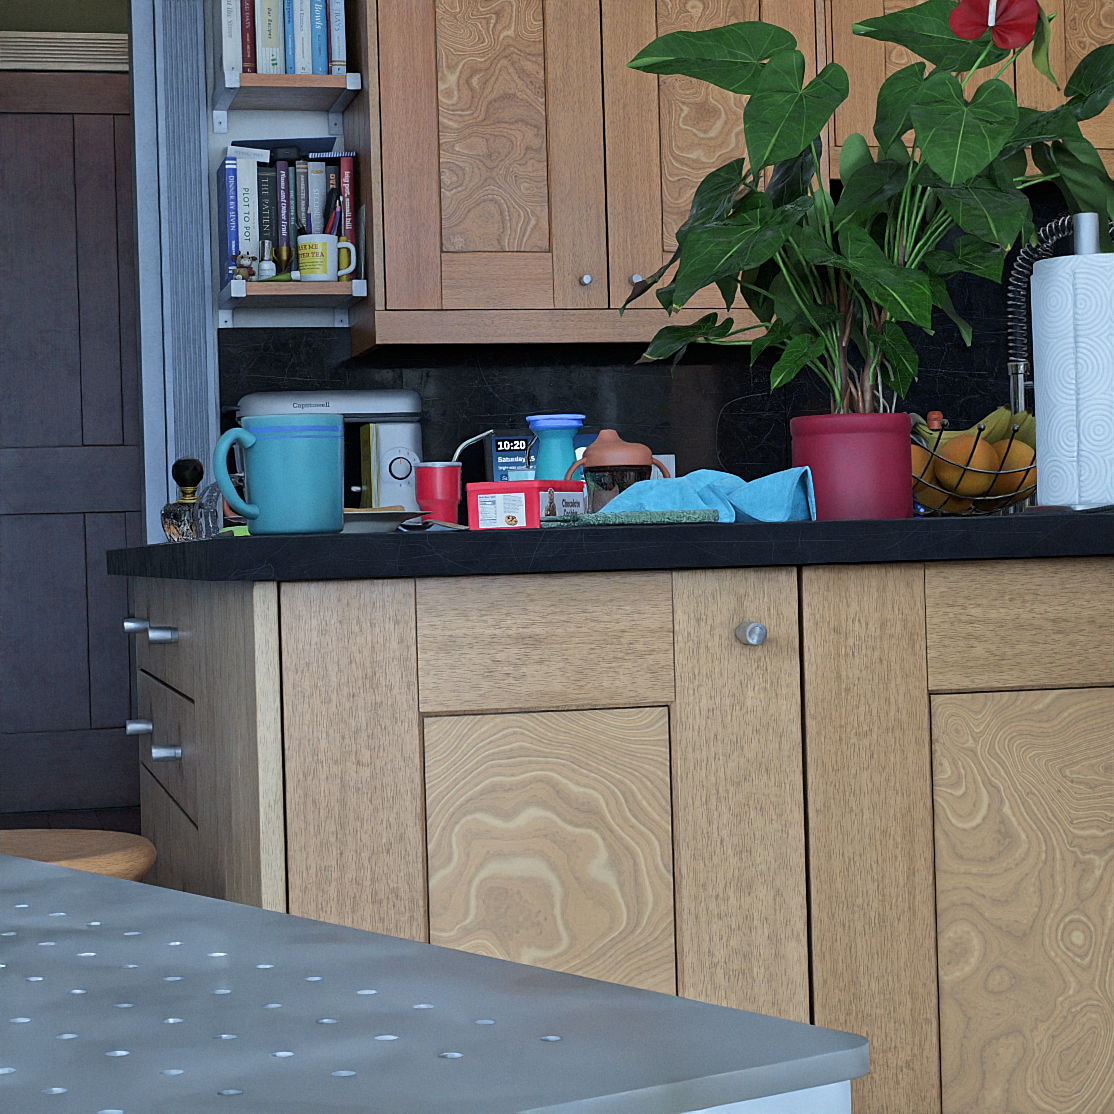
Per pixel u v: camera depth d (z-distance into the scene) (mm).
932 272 2773
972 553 2091
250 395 4881
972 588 2129
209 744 2397
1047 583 2145
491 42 4856
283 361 5073
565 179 4881
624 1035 519
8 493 6607
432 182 4819
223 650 2235
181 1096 473
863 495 2735
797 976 2090
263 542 1953
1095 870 2162
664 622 2065
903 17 3009
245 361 5055
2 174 6617
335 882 2000
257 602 1986
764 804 2084
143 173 5025
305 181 4934
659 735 2071
